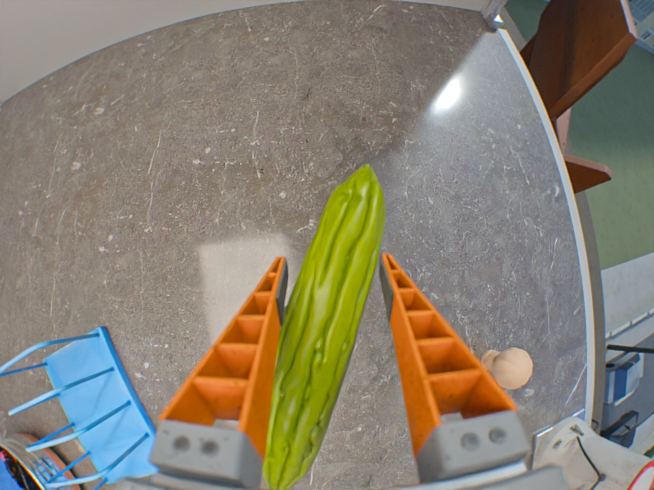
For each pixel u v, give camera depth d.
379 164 0.442
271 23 0.466
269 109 0.442
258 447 0.071
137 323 0.389
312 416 0.119
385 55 0.470
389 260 0.137
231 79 0.445
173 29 0.454
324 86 0.453
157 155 0.421
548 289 0.438
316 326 0.123
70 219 0.398
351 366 0.404
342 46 0.467
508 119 0.473
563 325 0.433
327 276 0.126
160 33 0.452
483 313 0.425
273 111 0.442
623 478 0.208
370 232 0.132
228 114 0.437
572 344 0.430
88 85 0.429
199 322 0.397
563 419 0.409
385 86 0.461
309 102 0.447
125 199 0.409
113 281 0.393
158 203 0.412
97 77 0.432
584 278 0.450
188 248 0.408
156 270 0.401
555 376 0.421
